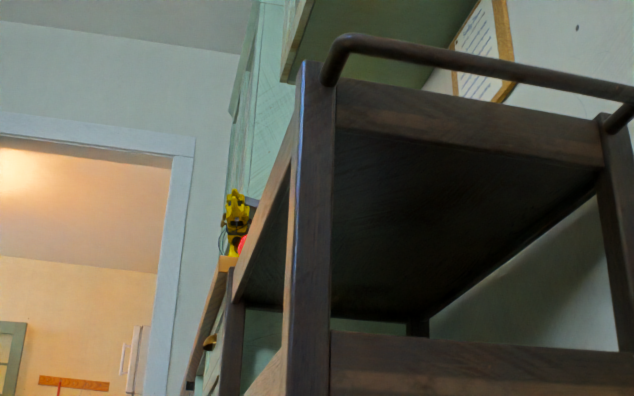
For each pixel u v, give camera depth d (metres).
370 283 1.278
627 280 0.763
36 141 3.365
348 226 1.050
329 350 0.654
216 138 3.577
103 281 6.966
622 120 0.819
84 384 6.476
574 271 1.010
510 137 0.819
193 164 3.485
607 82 0.772
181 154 3.470
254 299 1.387
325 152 0.743
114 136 3.431
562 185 0.909
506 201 0.957
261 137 2.542
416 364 0.673
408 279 1.253
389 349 0.673
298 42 1.655
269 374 0.788
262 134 2.549
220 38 3.711
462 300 1.393
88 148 3.415
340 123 0.774
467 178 0.900
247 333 1.455
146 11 3.525
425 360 0.676
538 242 1.126
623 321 0.760
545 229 1.004
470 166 0.872
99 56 3.636
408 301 1.368
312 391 0.630
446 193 0.941
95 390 6.486
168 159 3.492
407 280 1.258
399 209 0.991
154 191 5.405
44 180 5.295
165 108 3.587
